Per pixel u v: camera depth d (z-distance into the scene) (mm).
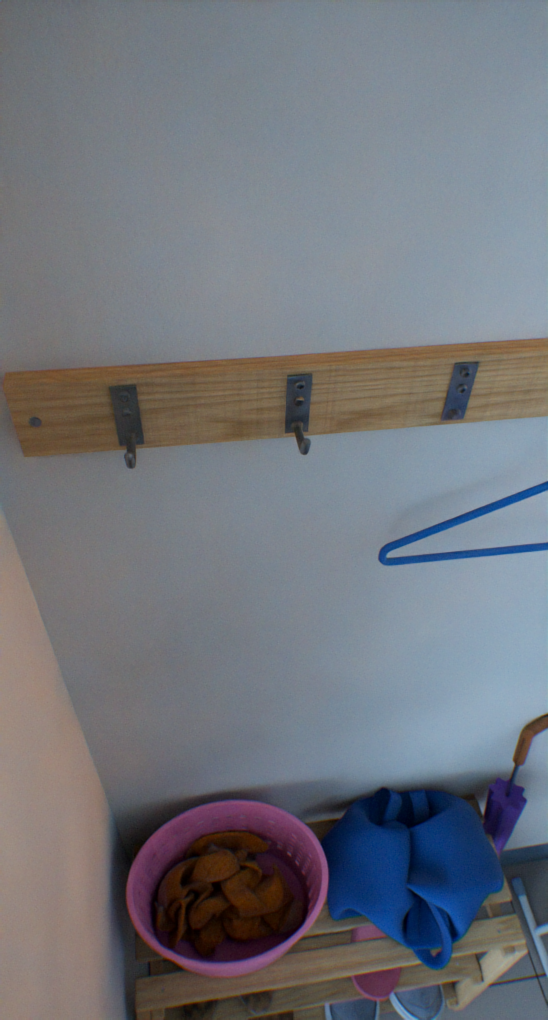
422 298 578
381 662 982
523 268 572
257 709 1022
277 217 511
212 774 1150
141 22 414
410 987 1336
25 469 641
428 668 1013
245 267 535
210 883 1171
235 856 1202
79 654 857
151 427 603
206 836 1224
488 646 994
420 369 604
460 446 705
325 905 1225
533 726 1180
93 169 469
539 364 620
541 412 662
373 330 592
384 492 736
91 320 546
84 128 450
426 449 701
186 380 575
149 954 1163
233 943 1175
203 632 865
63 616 800
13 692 652
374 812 1305
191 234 510
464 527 797
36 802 698
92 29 413
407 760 1230
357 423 636
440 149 494
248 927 1137
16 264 506
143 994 1122
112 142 459
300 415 615
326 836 1267
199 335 570
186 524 724
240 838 1238
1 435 610
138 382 569
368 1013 1449
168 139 463
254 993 1289
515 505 783
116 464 653
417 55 449
